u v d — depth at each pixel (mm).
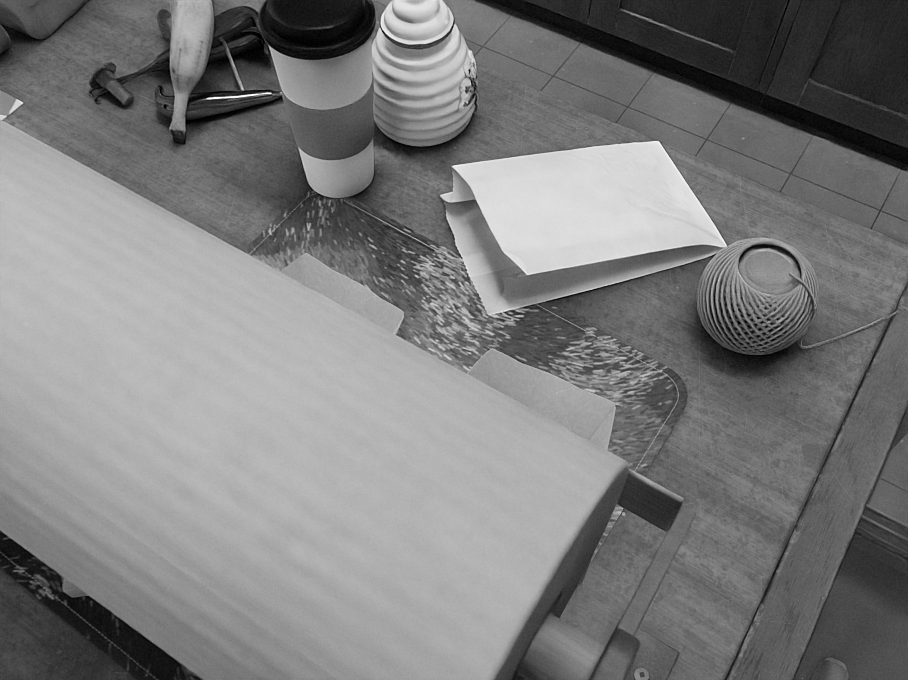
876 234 724
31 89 827
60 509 297
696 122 2063
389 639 256
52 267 316
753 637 558
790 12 1817
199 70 761
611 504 333
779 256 631
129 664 552
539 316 684
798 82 1924
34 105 816
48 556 317
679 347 670
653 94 2114
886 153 1990
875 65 1808
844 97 1890
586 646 304
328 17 618
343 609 260
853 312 684
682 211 717
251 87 825
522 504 269
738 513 601
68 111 811
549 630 306
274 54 637
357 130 691
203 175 768
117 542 289
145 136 794
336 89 648
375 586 259
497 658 248
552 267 664
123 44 858
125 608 303
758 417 638
